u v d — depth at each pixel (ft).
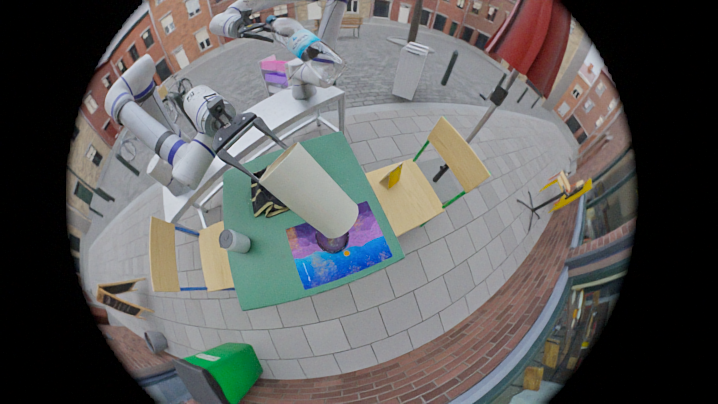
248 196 1.803
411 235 4.107
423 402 0.890
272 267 1.476
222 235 1.242
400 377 1.813
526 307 1.618
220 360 1.334
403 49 4.368
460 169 2.206
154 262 1.028
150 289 2.286
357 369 2.494
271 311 3.094
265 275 1.431
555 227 3.264
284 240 1.609
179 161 0.891
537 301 1.453
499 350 1.147
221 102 0.724
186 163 0.921
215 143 0.815
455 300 3.296
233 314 2.877
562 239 2.241
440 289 3.465
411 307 3.288
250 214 1.707
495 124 7.036
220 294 3.065
